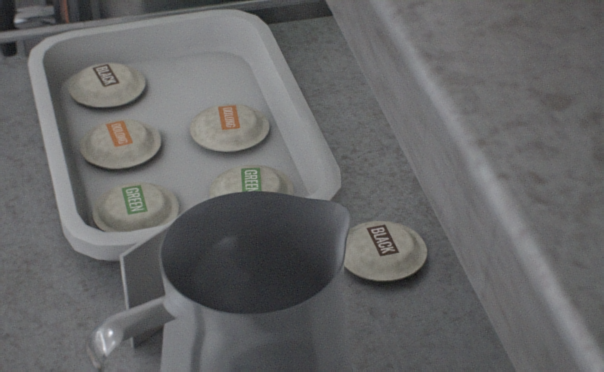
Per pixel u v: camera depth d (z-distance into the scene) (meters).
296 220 0.553
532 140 0.171
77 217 0.669
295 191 0.721
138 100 0.791
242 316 0.491
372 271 0.664
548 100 0.178
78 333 0.639
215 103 0.788
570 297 0.147
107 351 0.492
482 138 0.171
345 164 0.747
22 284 0.667
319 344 0.518
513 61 0.186
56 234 0.698
